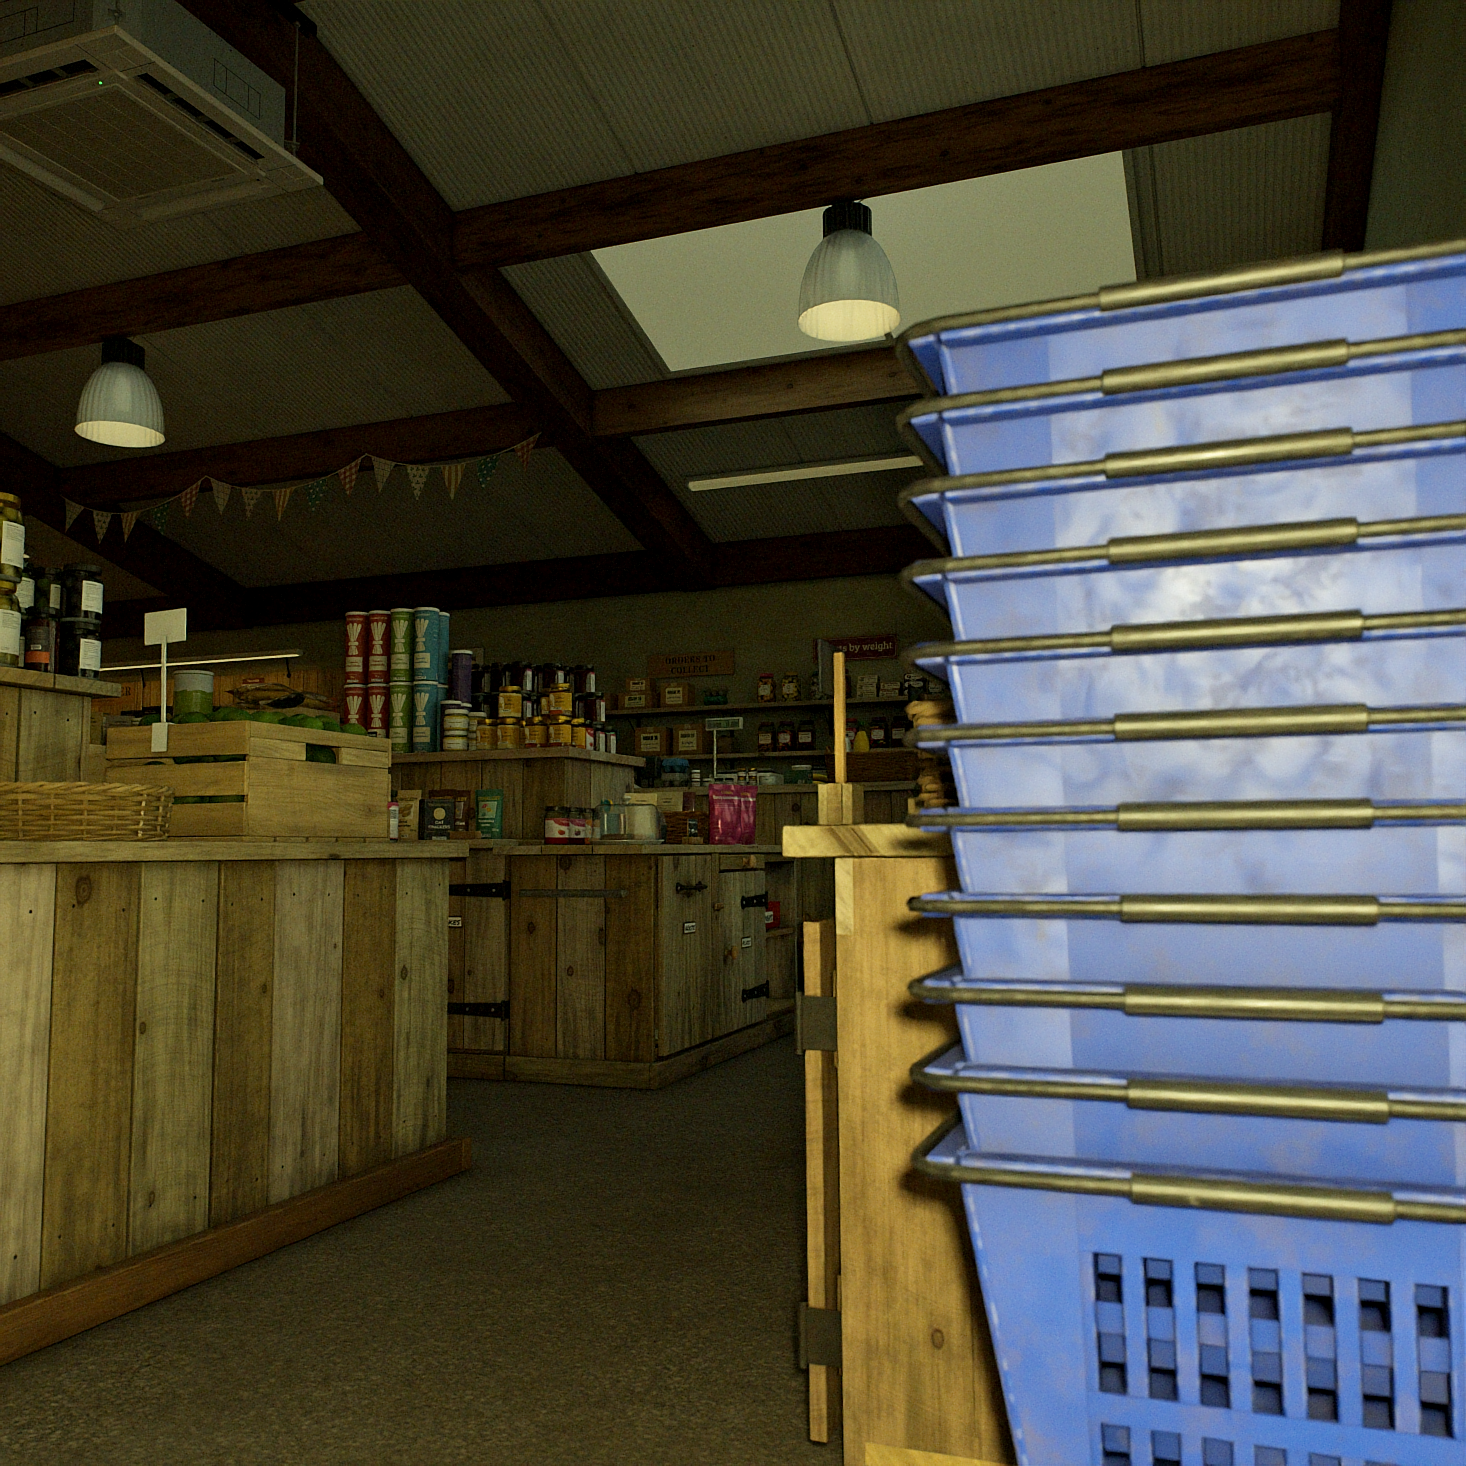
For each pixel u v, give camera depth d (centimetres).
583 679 439.8
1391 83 434.4
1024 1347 65.4
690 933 359.5
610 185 570.5
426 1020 247.0
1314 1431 60.9
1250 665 63.3
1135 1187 60.2
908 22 482.1
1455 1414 58.8
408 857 238.8
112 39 387.1
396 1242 205.2
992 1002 63.6
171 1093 187.3
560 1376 152.1
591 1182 241.6
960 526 69.0
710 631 891.2
